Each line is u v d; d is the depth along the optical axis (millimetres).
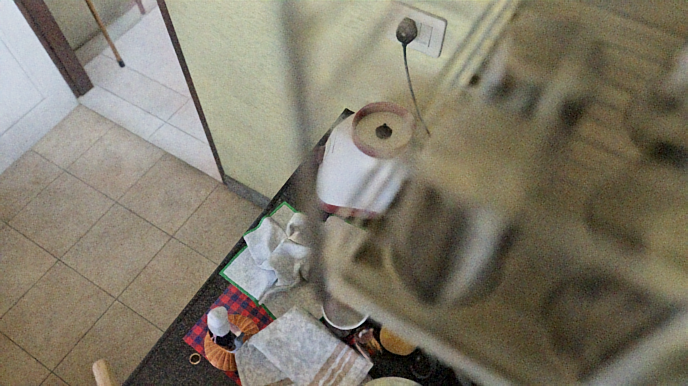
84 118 2289
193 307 976
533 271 354
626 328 227
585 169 131
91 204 2049
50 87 2150
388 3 935
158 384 900
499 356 254
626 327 226
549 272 354
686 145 249
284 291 989
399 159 173
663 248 206
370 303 302
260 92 1410
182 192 2082
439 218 236
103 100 2348
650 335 218
